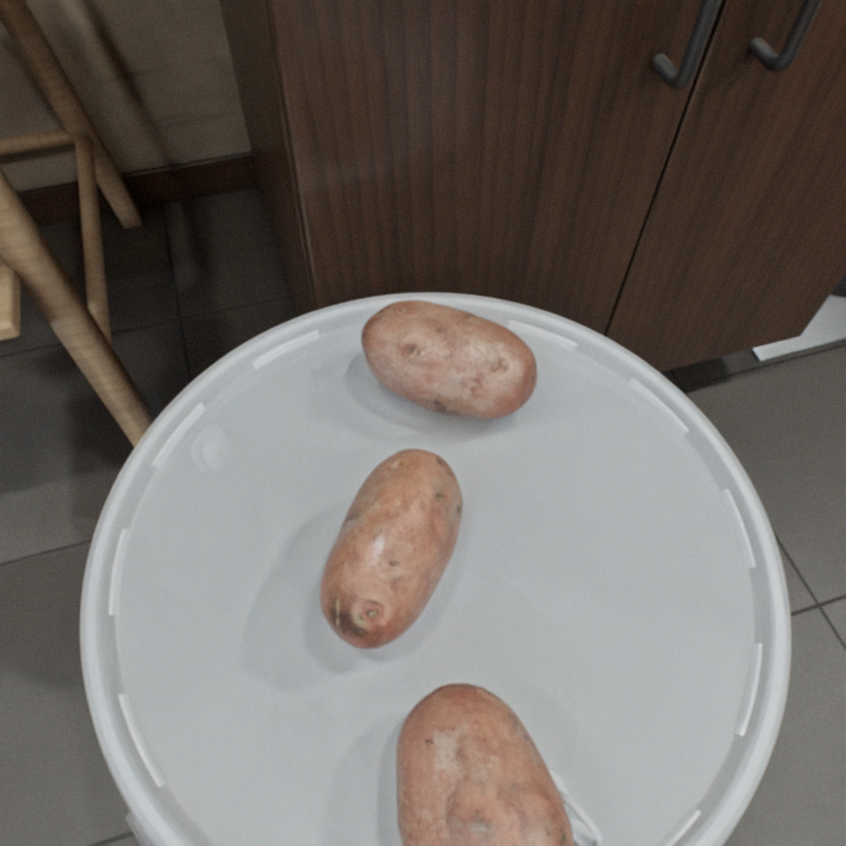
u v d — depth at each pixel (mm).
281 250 879
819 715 688
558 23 420
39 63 803
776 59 455
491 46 419
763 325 791
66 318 634
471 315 418
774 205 622
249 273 1002
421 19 393
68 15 843
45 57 799
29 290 603
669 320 724
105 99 935
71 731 670
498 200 520
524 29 417
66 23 849
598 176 531
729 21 455
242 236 1043
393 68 412
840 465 844
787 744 674
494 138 474
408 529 321
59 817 632
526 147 488
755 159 567
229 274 1001
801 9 426
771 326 798
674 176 555
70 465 828
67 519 790
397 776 296
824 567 773
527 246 570
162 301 971
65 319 634
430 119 447
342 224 495
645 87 477
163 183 1049
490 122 463
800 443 860
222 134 1024
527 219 545
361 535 320
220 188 1085
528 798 272
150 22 876
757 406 889
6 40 845
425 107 439
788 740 676
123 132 978
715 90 497
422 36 402
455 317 405
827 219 663
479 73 431
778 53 487
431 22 397
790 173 594
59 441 846
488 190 509
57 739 666
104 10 850
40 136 895
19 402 876
